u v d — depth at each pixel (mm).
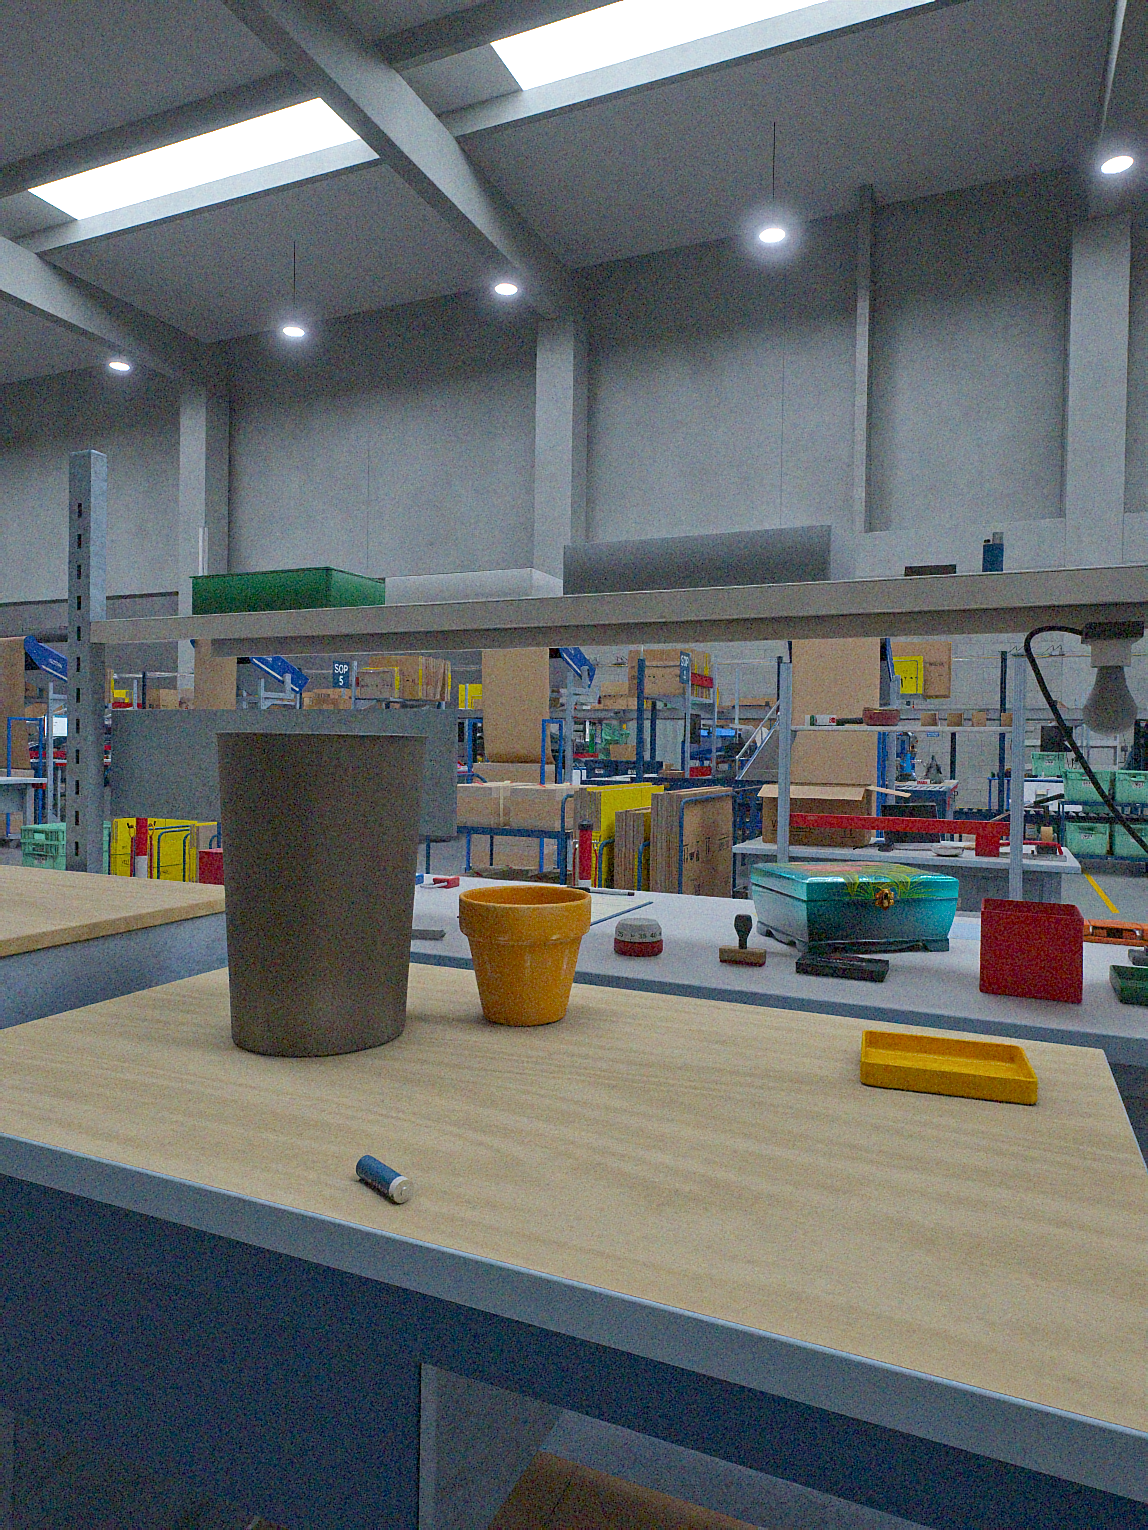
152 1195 640
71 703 1563
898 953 1372
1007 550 15530
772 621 1360
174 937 1212
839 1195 622
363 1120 732
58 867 6488
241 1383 653
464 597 1335
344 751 834
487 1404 650
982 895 4296
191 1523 1260
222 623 1434
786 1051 917
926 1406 444
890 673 7296
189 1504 1256
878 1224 585
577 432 18861
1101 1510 421
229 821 879
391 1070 845
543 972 973
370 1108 757
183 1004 1047
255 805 848
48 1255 729
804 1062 885
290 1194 611
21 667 10556
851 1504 1261
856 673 7047
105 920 1112
